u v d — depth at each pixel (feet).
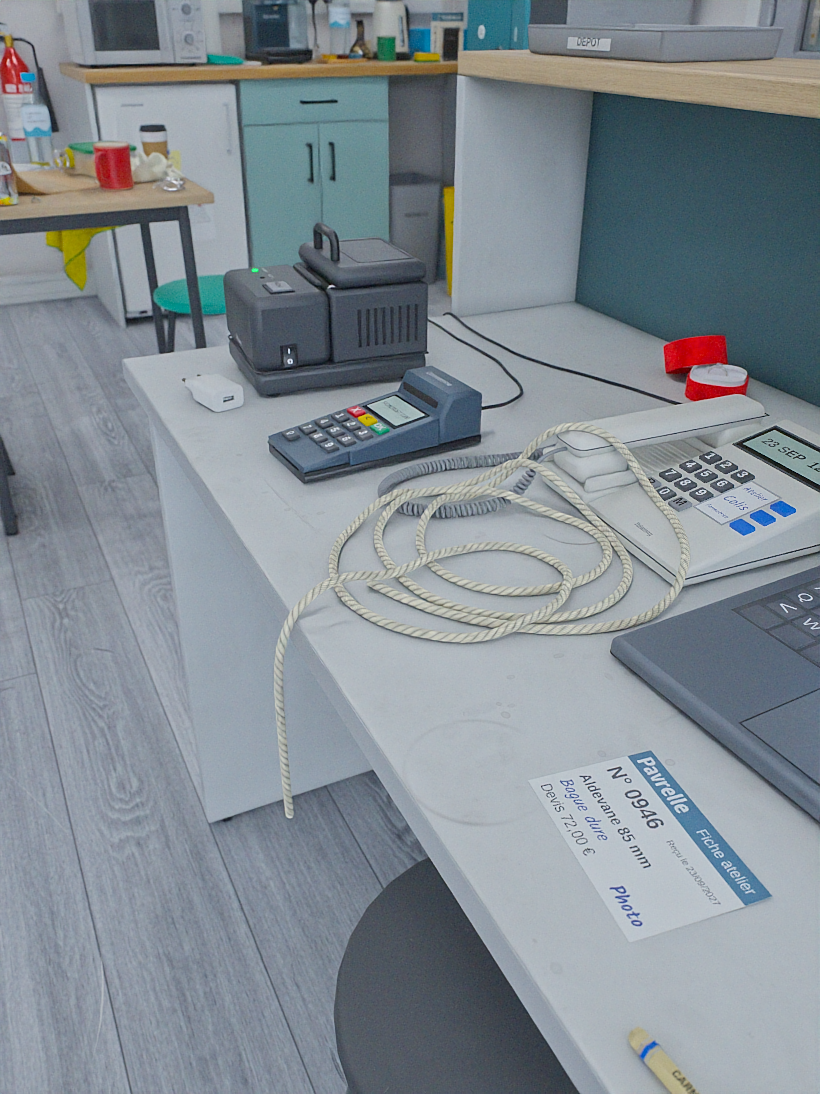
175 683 5.782
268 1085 3.630
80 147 7.447
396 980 2.368
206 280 8.395
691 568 2.155
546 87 3.784
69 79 11.641
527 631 2.020
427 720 1.781
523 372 3.473
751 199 3.256
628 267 3.920
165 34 11.195
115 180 6.818
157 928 4.247
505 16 10.013
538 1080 2.146
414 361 3.355
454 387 2.810
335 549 2.295
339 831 4.747
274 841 4.690
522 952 1.344
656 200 3.684
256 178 11.993
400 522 2.463
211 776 4.609
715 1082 1.182
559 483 2.417
